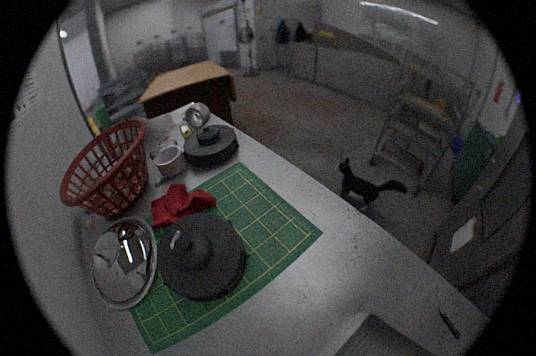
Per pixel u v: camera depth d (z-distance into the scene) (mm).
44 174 214
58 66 284
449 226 805
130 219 364
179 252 258
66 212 294
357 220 363
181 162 484
